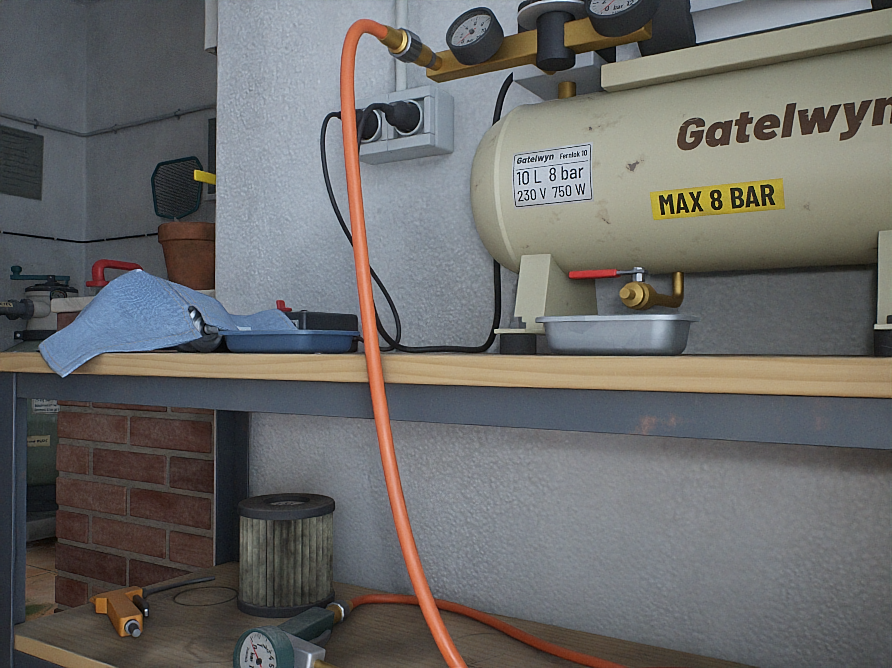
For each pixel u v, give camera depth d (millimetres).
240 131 1257
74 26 3911
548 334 575
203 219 3484
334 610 918
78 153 3924
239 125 1258
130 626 888
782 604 821
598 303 933
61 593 1639
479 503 1015
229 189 1268
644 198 647
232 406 723
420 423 1066
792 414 473
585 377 526
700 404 502
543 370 542
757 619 835
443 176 1054
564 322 564
